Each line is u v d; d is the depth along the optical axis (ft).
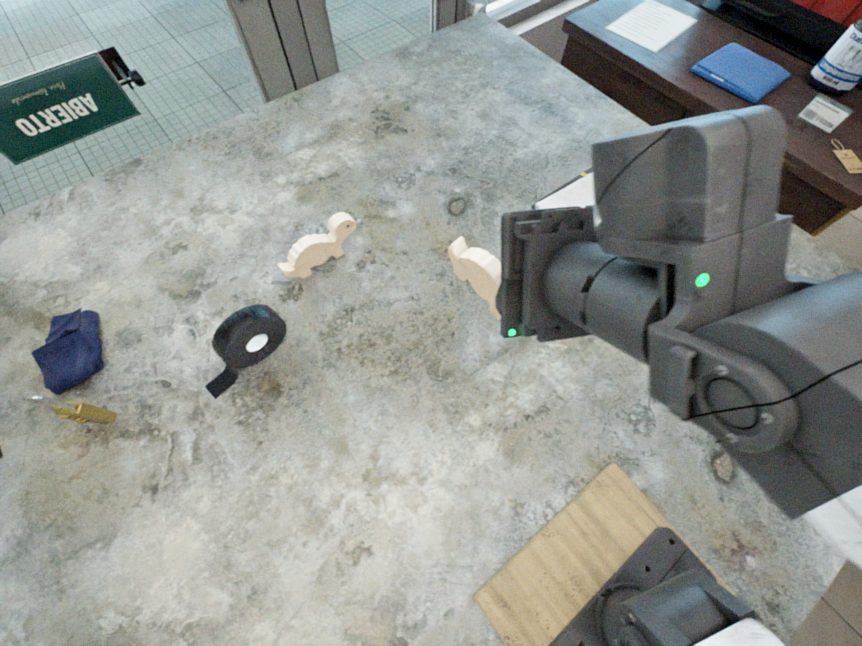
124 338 1.702
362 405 1.588
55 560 1.338
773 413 0.393
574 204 2.041
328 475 1.470
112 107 2.437
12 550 1.348
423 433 1.543
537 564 1.310
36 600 1.288
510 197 2.093
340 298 1.806
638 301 0.614
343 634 1.260
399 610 1.290
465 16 3.815
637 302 0.615
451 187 2.119
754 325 0.413
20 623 1.260
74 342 1.634
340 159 2.199
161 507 1.414
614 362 1.687
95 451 1.495
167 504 1.418
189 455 1.494
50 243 1.917
